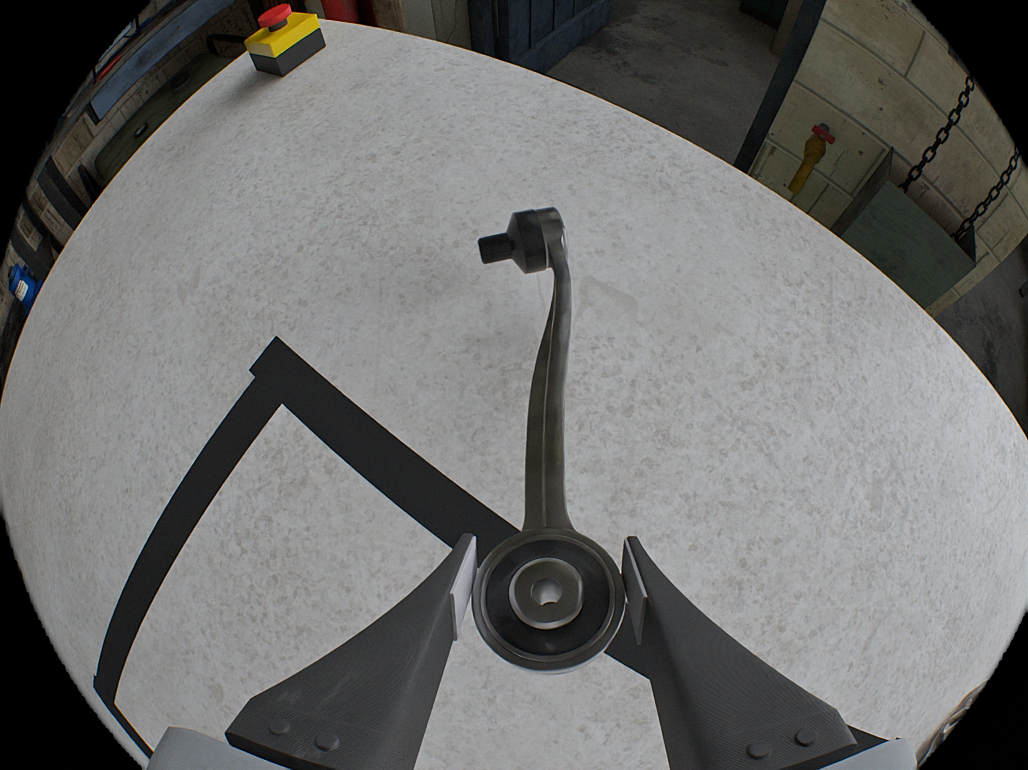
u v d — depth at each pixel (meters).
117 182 0.376
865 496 0.272
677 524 0.270
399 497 0.274
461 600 0.134
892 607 0.246
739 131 1.451
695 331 0.308
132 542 0.257
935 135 0.430
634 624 0.130
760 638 0.246
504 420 0.289
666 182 0.348
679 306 0.314
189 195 0.355
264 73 0.415
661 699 0.092
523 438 0.286
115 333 0.310
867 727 0.215
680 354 0.303
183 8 0.566
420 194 0.343
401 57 0.407
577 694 0.239
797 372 0.300
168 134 0.394
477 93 0.382
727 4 1.837
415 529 0.269
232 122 0.387
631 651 0.247
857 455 0.281
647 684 0.240
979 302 1.270
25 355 0.306
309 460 0.280
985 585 0.240
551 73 1.528
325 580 0.258
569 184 0.346
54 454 0.273
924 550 0.257
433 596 0.119
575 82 1.510
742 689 0.076
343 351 0.303
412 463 0.281
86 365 0.301
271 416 0.289
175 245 0.336
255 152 0.367
